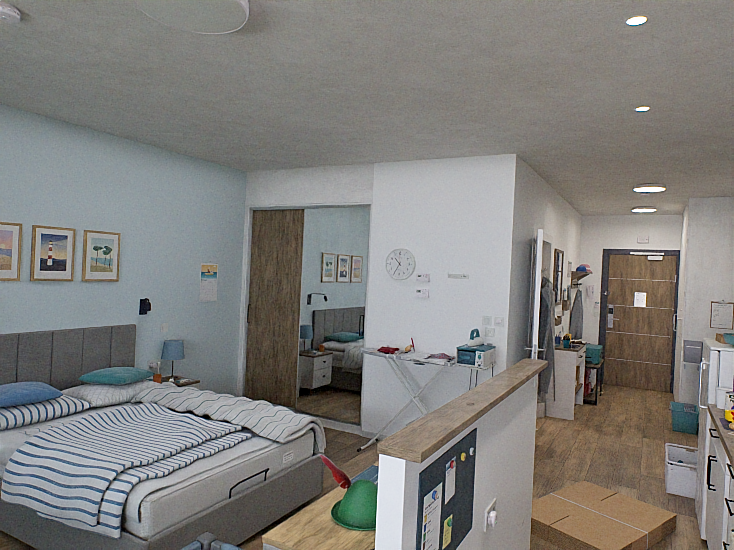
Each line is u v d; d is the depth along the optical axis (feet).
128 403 13.255
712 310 20.044
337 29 7.521
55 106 12.034
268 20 7.343
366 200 16.801
